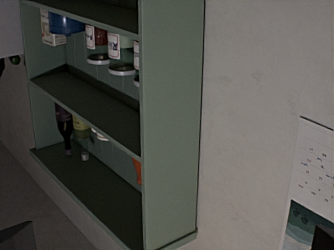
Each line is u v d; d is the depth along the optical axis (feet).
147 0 3.414
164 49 3.688
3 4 5.757
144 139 3.894
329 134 3.121
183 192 4.460
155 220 4.347
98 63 4.657
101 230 7.139
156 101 3.829
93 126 4.691
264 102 3.594
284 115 3.455
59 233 7.900
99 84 5.626
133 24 3.918
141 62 3.611
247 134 3.852
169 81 3.842
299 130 3.343
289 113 3.408
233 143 4.030
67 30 4.926
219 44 3.844
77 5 4.883
